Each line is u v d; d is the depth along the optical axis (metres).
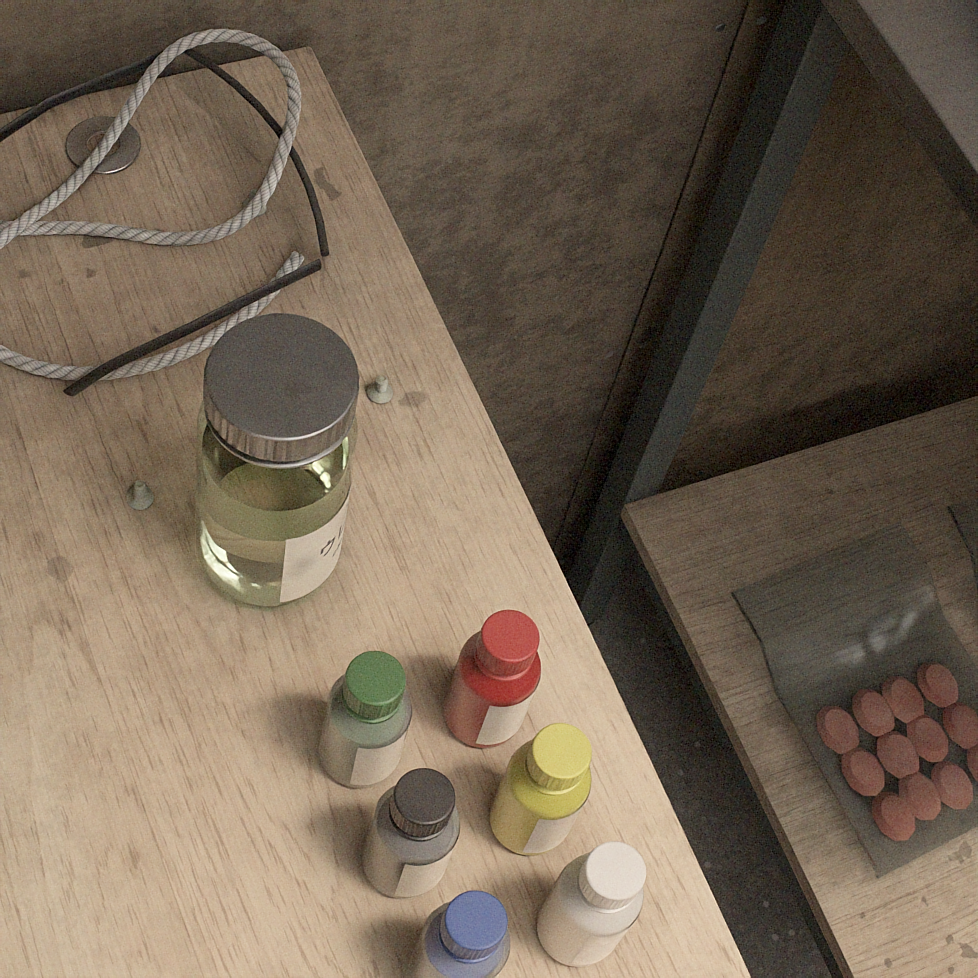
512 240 1.193
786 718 1.380
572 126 1.109
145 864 0.698
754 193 1.140
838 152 1.250
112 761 0.720
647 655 1.667
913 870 1.320
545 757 0.659
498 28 1.004
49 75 0.903
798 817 1.336
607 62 1.067
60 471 0.790
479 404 0.831
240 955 0.682
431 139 1.069
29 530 0.773
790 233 1.321
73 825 0.704
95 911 0.685
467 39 1.003
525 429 1.426
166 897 0.692
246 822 0.712
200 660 0.748
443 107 1.047
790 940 1.528
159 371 0.823
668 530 1.461
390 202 1.107
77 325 0.832
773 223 1.181
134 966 0.675
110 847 0.700
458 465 0.812
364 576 0.778
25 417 0.803
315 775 0.726
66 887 0.689
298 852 0.708
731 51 1.105
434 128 1.061
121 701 0.735
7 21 0.860
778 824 1.336
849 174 1.281
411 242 1.151
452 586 0.779
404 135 1.056
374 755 0.692
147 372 0.822
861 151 1.260
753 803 1.380
